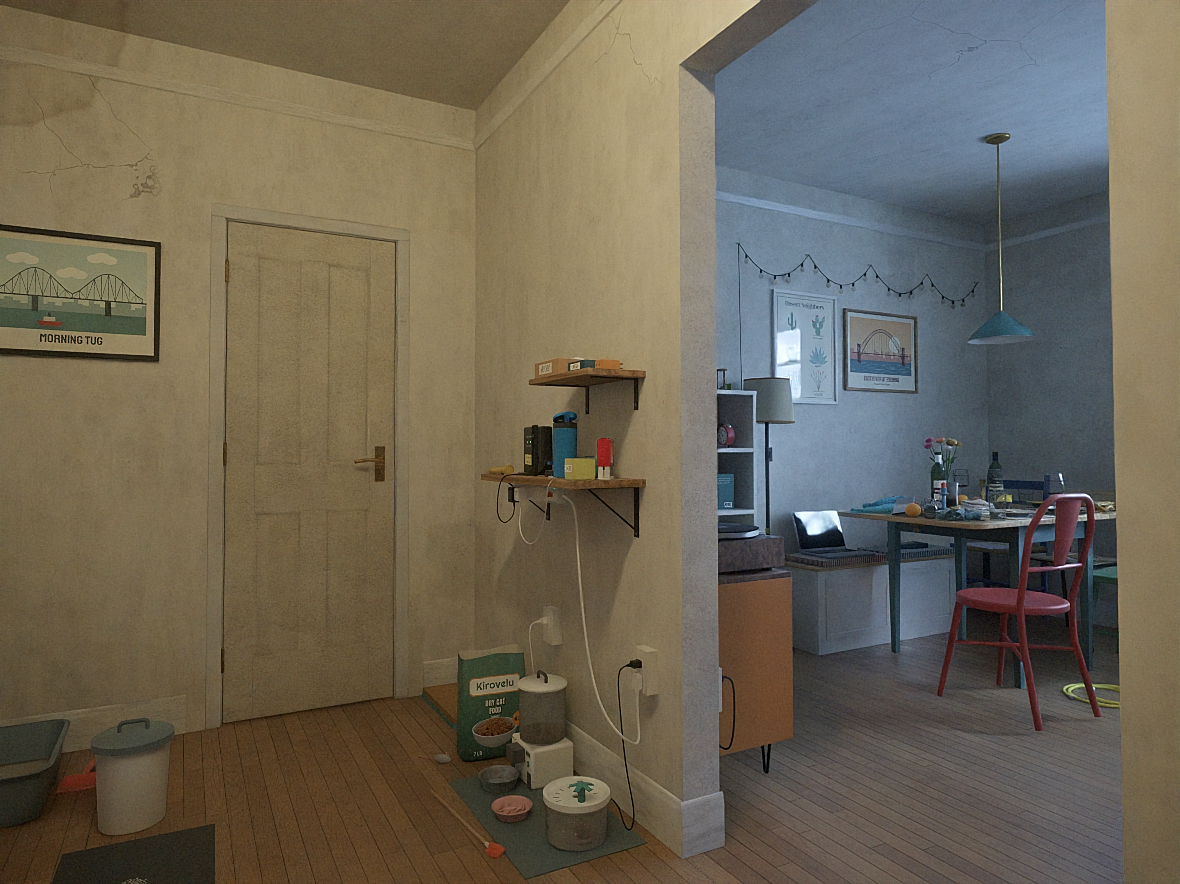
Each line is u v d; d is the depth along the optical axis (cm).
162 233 282.4
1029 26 275.4
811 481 436.4
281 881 184.6
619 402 226.6
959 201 470.0
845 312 450.2
